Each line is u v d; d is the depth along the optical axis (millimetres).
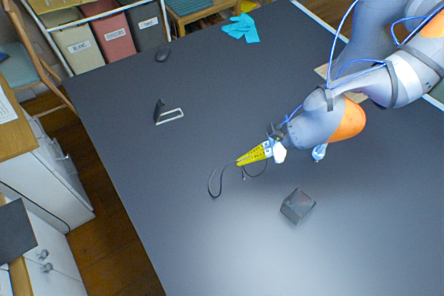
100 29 1949
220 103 1327
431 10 881
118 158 1165
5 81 1380
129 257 1679
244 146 1200
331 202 1070
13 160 1209
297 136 877
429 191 1099
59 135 2135
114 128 1245
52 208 1534
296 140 887
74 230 1762
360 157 1175
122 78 1406
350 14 2958
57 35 1837
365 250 980
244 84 1394
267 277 931
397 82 773
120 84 1385
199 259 958
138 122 1264
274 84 1395
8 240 1078
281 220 1031
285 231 1010
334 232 1010
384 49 1214
